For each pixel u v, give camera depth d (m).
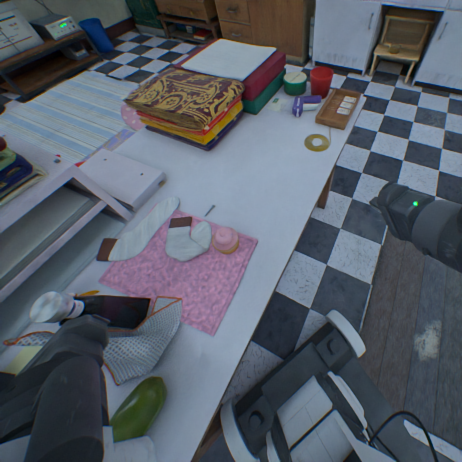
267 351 1.027
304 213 0.589
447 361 0.984
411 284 1.167
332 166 0.679
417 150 1.715
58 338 0.260
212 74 0.768
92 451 0.126
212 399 0.387
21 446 0.145
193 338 0.438
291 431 0.408
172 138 0.764
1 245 0.436
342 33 2.095
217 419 0.810
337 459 0.366
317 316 1.101
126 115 1.156
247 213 0.594
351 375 0.835
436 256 0.309
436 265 1.219
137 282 0.497
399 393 0.929
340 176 1.592
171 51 2.781
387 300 1.128
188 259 0.508
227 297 0.475
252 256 0.528
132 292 0.486
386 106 2.035
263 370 0.988
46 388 0.164
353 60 2.227
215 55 0.835
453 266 0.290
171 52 2.765
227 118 0.738
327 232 1.352
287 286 1.184
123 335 0.430
